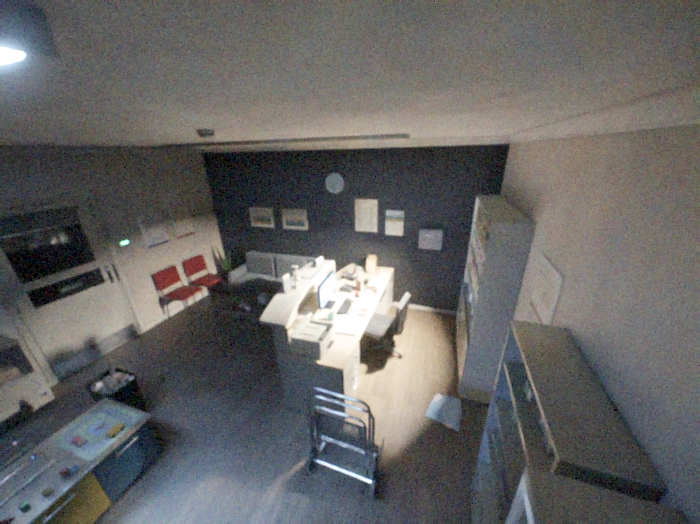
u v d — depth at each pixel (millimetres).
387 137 2517
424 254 4309
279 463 2426
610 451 857
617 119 1158
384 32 362
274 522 2038
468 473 2315
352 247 4678
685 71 597
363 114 1147
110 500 2145
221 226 5460
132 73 509
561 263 1587
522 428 1228
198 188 4961
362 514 2070
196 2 280
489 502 1747
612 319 1080
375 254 4320
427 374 3348
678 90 764
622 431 916
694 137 803
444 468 2356
